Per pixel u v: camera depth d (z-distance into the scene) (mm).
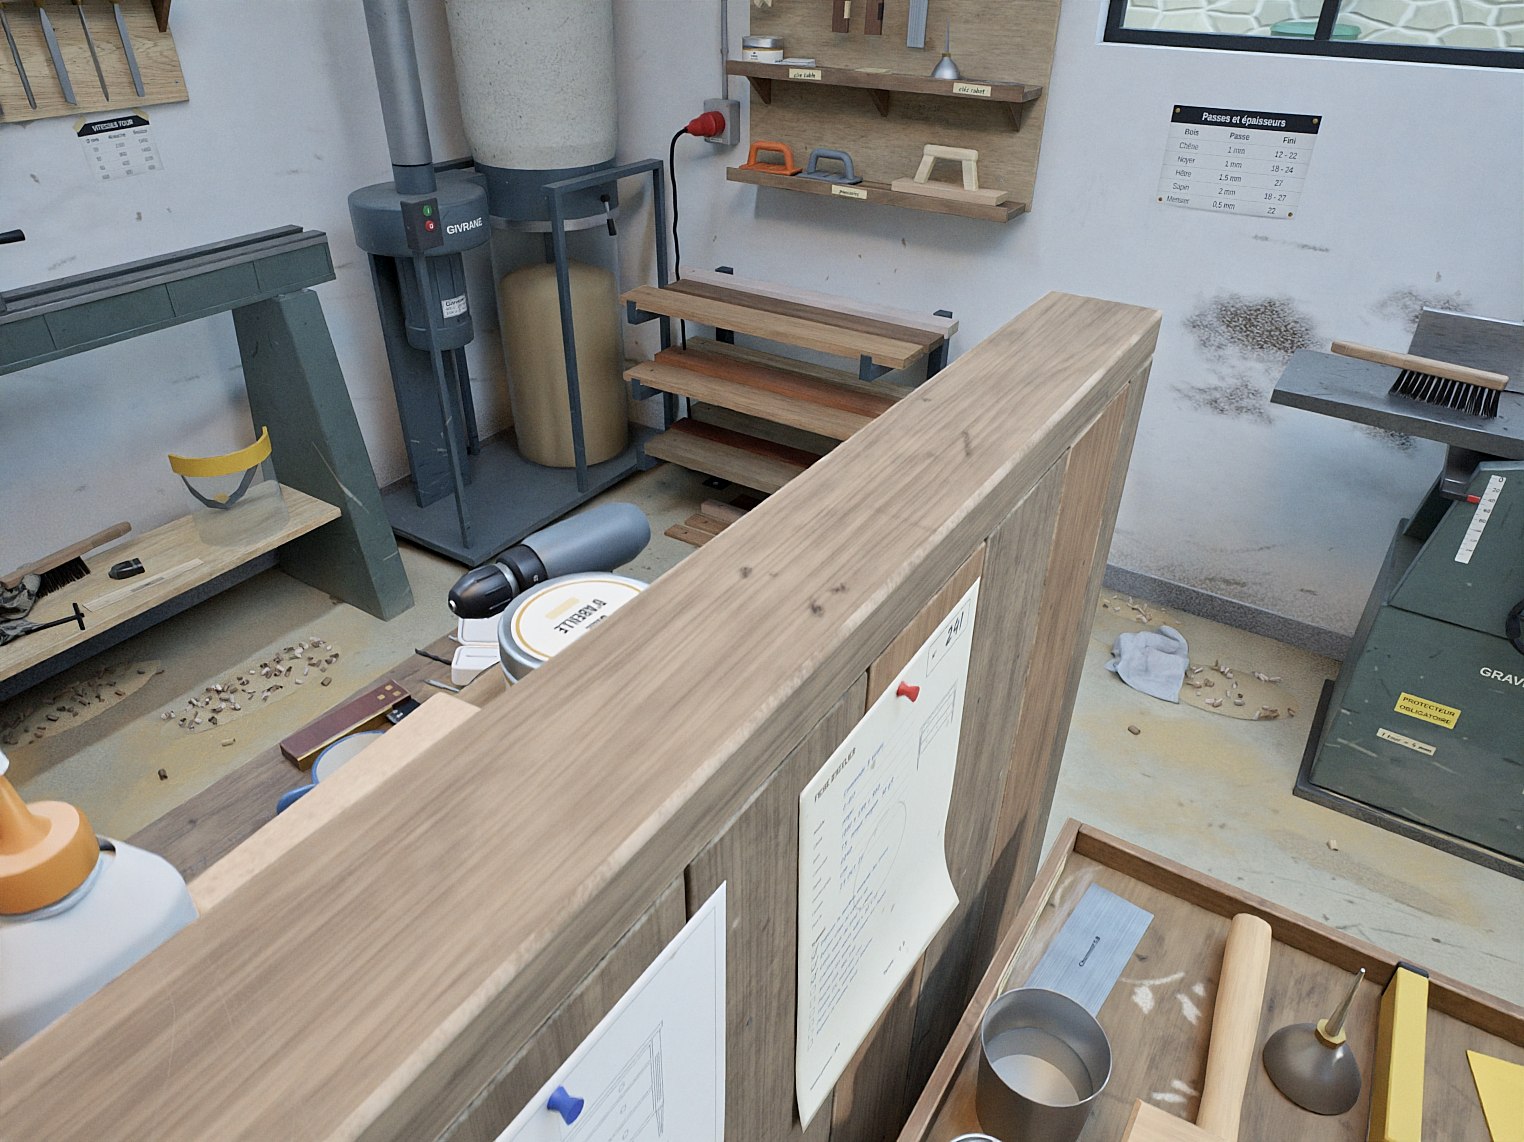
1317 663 2573
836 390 2788
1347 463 2372
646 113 2988
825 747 480
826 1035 631
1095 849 983
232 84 2416
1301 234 2213
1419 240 2103
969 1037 799
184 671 2491
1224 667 2510
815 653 444
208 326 2542
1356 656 2055
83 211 2231
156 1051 285
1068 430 695
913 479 584
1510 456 1730
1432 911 1921
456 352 3156
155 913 361
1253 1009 812
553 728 401
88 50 2132
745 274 3053
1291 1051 792
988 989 835
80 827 338
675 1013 422
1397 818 2085
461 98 2731
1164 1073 807
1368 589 2474
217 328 2563
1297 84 2096
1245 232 2271
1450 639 1878
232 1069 281
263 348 2398
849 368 3001
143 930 357
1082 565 883
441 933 319
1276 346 2341
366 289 2895
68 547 2220
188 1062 282
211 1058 283
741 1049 508
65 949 338
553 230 2710
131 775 2188
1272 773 2235
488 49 2580
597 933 347
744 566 503
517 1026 321
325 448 2447
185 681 2459
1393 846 2061
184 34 2295
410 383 2860
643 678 428
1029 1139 724
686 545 3023
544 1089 347
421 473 2993
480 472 3243
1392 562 2040
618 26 2908
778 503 558
